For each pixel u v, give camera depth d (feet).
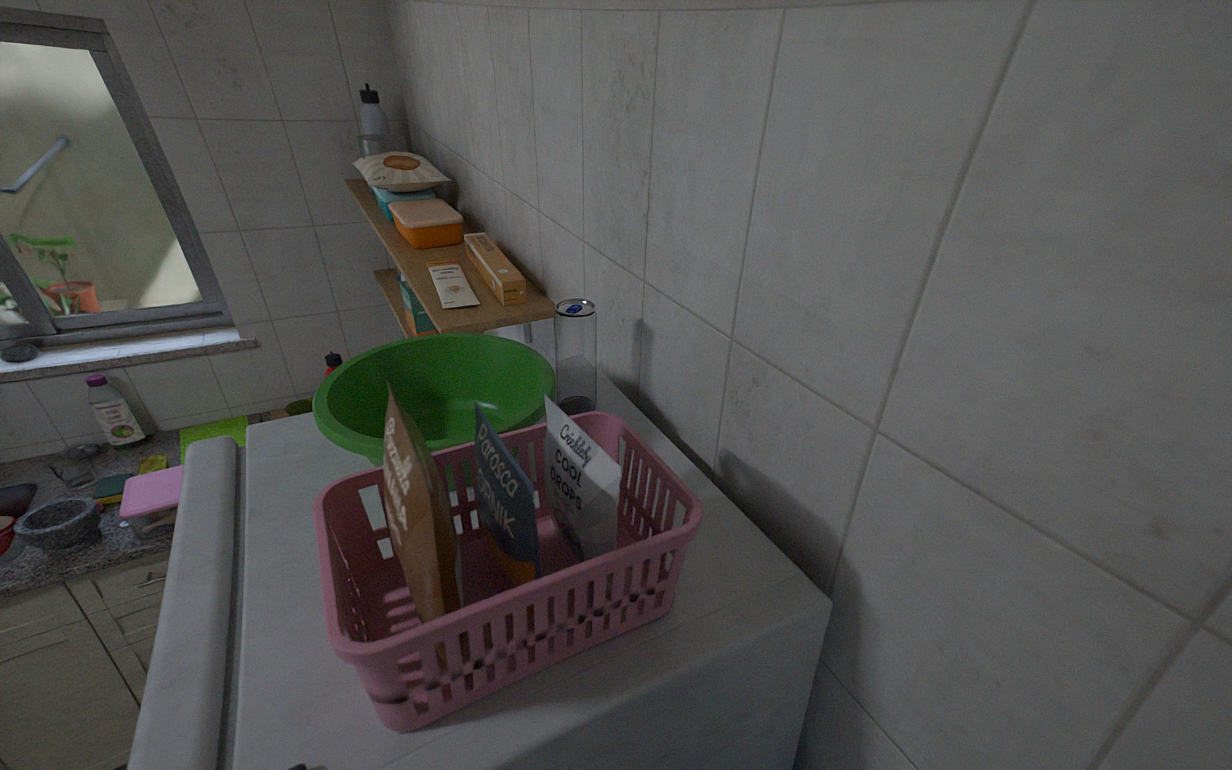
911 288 1.548
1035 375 1.351
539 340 4.338
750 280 2.077
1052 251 1.275
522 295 3.825
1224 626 1.216
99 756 6.568
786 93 1.775
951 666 1.739
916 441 1.638
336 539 1.774
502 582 1.954
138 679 6.300
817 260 1.793
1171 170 1.117
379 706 1.511
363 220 6.875
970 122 1.358
